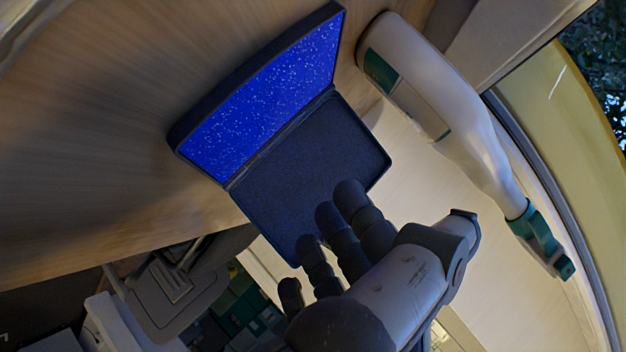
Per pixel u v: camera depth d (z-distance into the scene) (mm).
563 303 393
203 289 954
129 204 102
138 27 51
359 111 389
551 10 114
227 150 135
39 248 59
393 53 164
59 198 60
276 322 6909
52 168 51
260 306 3875
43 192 51
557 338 392
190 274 640
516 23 155
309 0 102
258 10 85
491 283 424
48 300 916
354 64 214
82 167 64
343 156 193
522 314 411
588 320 296
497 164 172
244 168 170
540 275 406
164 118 88
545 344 397
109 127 66
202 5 64
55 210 60
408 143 448
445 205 439
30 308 767
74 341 1161
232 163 152
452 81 155
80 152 59
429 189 443
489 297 424
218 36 80
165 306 844
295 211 184
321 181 189
